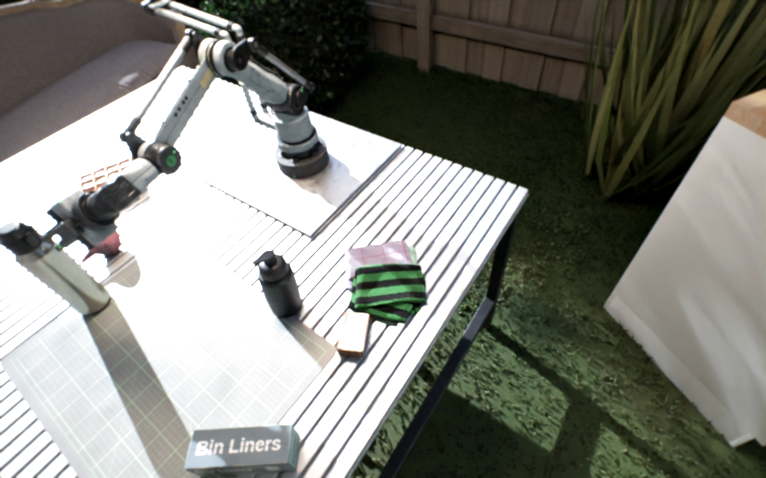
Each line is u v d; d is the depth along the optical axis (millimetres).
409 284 906
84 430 767
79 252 1070
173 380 820
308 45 2289
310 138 1139
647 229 1898
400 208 1105
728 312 1164
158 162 729
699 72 1375
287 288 828
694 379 1363
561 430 1382
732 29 1271
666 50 1692
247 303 928
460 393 1485
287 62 2296
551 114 2570
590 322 1631
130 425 768
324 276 973
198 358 847
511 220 1057
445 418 1427
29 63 2176
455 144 2439
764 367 1121
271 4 2221
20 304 973
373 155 1233
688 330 1316
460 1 2596
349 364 819
